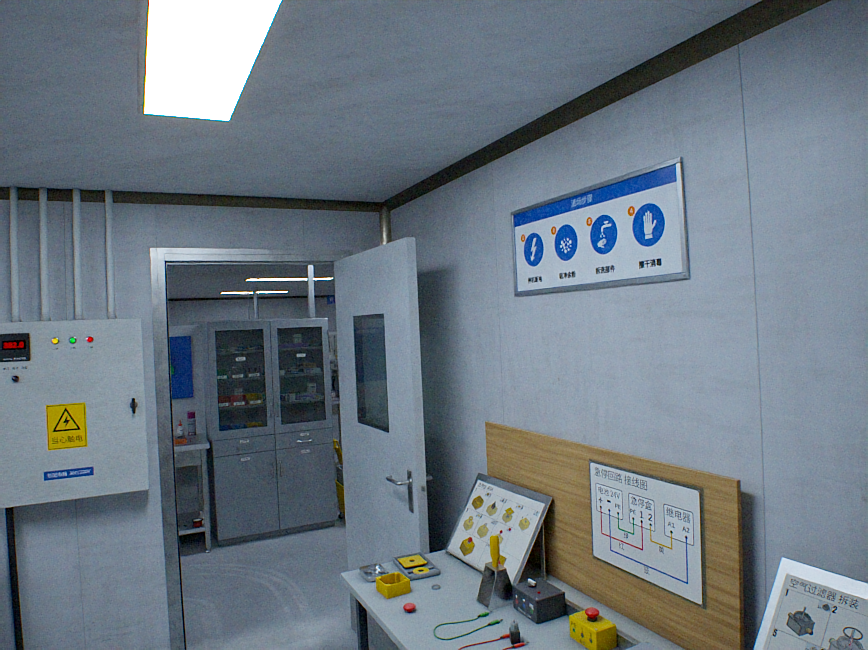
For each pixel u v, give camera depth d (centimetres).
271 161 250.7
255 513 480.1
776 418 139.8
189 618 350.0
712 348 155.7
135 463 272.3
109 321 269.7
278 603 367.5
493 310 251.6
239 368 500.2
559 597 180.7
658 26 145.4
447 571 219.6
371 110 196.7
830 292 127.5
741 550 143.5
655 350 173.3
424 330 312.2
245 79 164.6
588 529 192.8
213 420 468.7
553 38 150.5
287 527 491.0
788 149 134.7
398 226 338.0
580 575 196.9
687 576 156.6
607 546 184.2
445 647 166.7
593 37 150.6
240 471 476.3
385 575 207.7
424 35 146.3
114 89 167.5
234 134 213.5
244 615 352.6
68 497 259.6
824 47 125.8
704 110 154.9
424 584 209.2
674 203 164.4
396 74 168.9
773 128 137.8
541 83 179.8
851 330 123.7
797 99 132.1
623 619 176.9
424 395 314.8
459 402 280.9
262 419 529.8
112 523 283.5
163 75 158.5
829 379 128.2
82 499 278.3
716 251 153.5
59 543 273.2
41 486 255.1
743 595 148.4
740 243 147.1
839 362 126.2
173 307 1162.7
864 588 113.0
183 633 294.8
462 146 242.4
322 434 506.8
